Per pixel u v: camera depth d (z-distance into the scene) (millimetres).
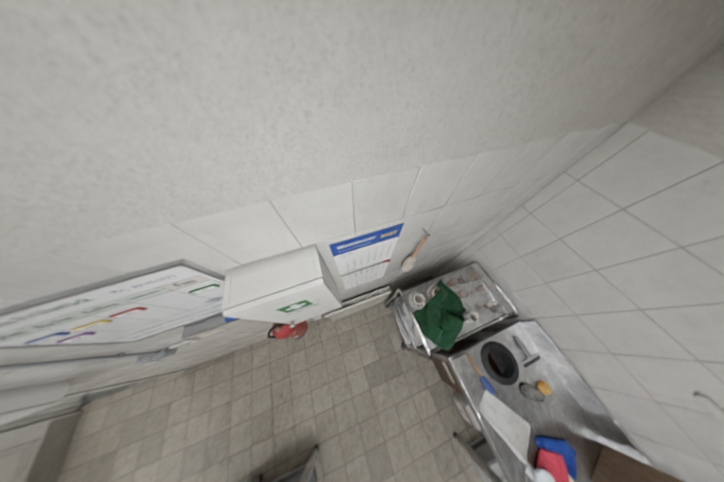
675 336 629
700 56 432
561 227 863
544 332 1076
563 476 827
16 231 238
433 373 1747
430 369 1765
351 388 1676
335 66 214
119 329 559
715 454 611
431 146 382
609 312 784
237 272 502
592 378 917
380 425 1537
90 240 289
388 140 331
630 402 798
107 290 390
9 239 243
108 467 1374
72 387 927
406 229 718
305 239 519
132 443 1452
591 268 800
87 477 1342
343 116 267
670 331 637
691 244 551
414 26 208
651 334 683
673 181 549
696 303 570
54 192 219
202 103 200
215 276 493
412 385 1693
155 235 326
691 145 505
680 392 652
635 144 596
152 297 475
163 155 228
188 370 1735
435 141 374
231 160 264
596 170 699
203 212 322
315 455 1362
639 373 744
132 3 136
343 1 174
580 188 759
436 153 406
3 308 336
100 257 323
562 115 446
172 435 1482
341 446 1464
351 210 478
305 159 305
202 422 1530
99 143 197
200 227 348
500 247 1223
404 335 1701
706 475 642
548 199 881
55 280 329
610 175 669
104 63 155
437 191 551
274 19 168
